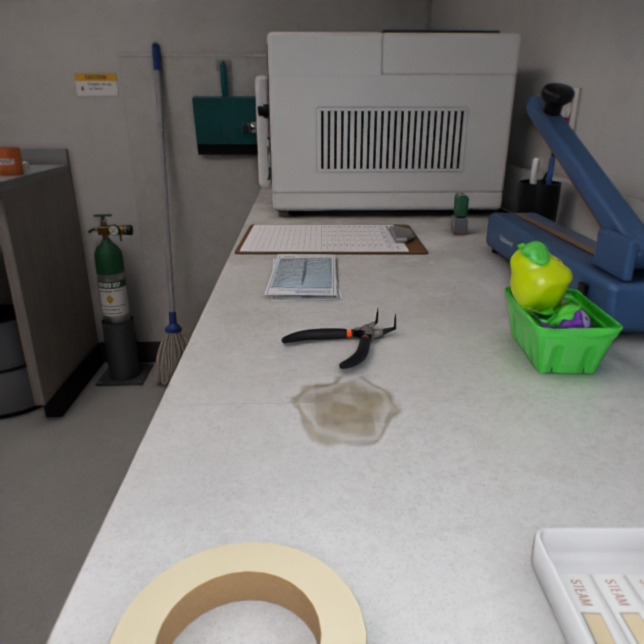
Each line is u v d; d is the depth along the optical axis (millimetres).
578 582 278
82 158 2265
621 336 586
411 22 2129
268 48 1078
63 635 255
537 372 507
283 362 526
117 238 2389
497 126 1143
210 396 465
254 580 269
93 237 2384
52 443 1974
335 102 1114
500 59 1097
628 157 848
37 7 2064
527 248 498
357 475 366
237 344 565
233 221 2379
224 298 699
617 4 872
